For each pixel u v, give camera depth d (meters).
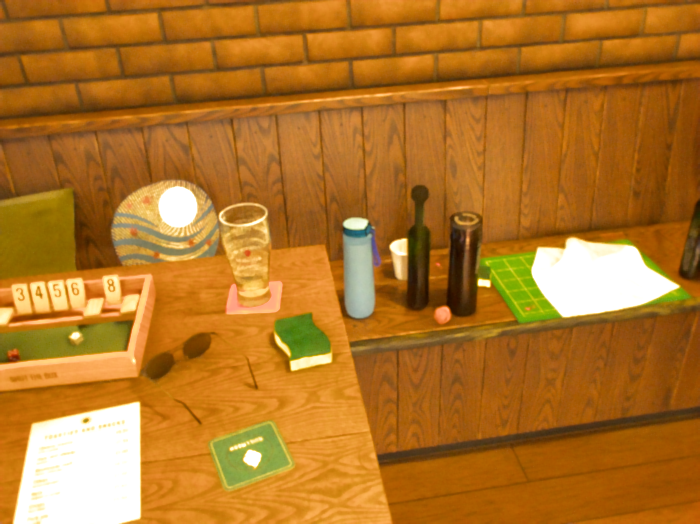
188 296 1.216
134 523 0.803
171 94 1.678
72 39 1.575
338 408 0.956
